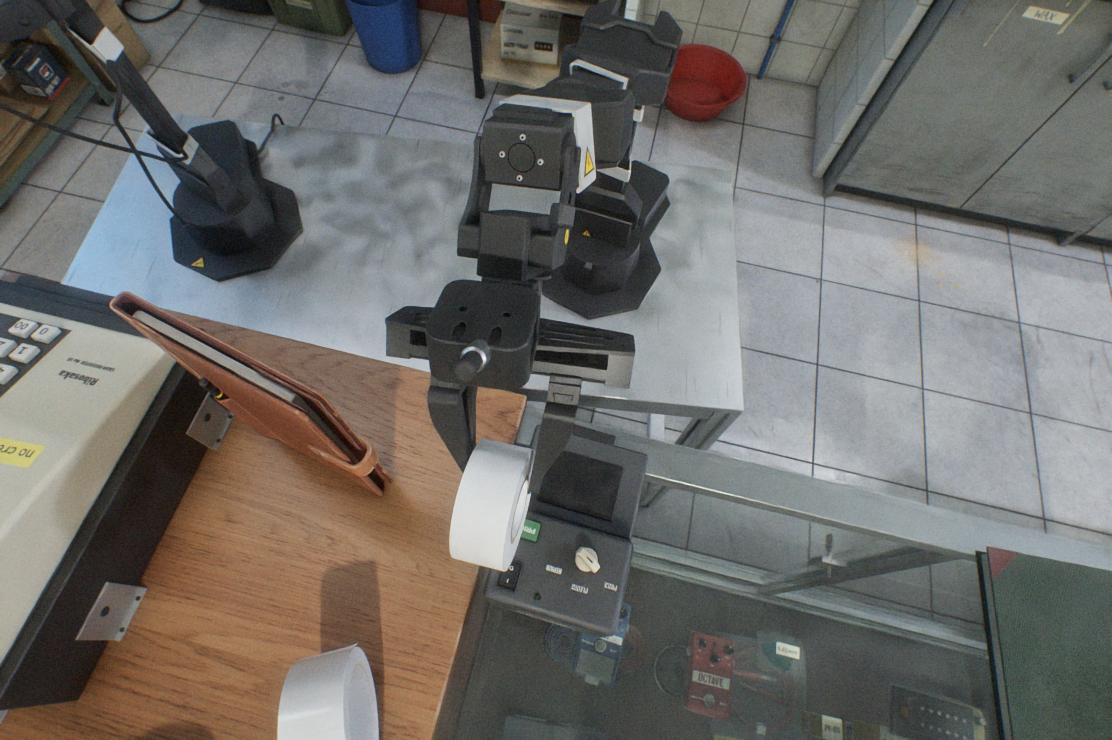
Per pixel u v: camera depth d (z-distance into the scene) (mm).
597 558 501
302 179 1037
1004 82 1495
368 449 496
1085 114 1517
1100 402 1692
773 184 2004
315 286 943
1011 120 1577
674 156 2043
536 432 576
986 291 1845
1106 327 1803
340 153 1066
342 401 656
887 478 1572
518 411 659
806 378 1691
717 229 1022
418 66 2192
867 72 1719
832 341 1747
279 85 2124
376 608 567
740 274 1839
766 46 2130
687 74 2202
